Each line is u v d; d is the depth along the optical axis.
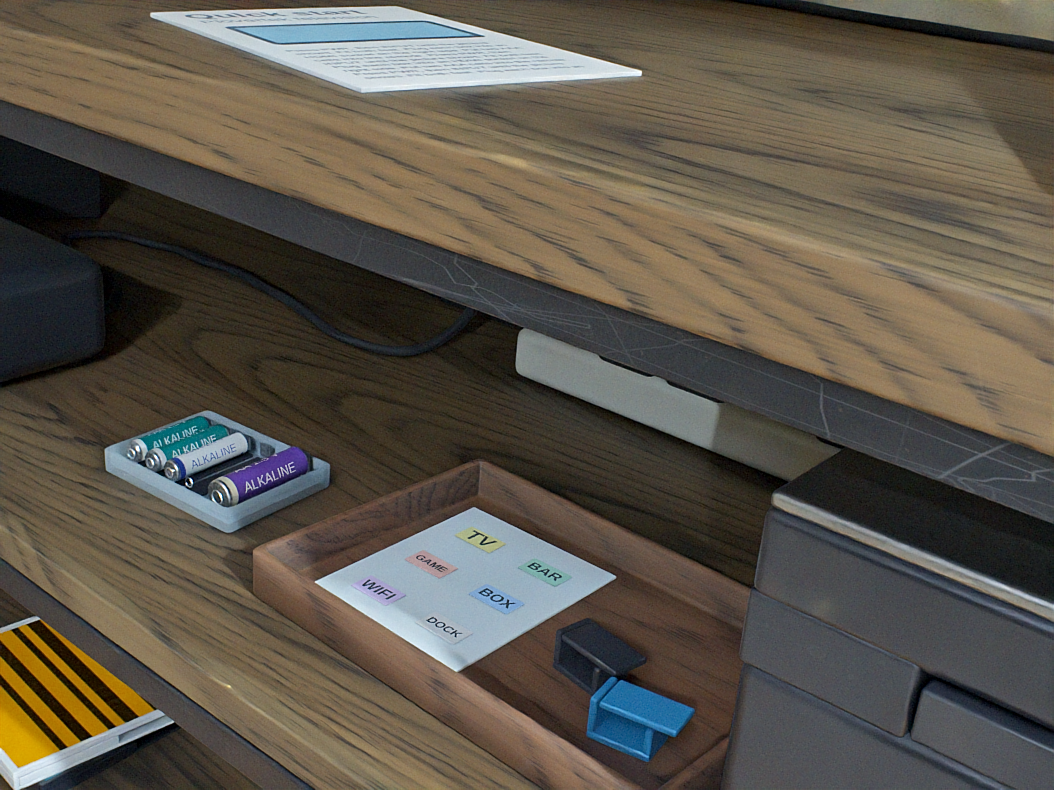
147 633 0.492
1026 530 0.310
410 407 0.699
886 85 0.447
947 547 0.299
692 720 0.460
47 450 0.621
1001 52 0.558
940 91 0.445
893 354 0.253
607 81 0.409
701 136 0.343
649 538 0.588
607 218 0.290
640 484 0.636
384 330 0.801
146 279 0.854
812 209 0.281
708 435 0.667
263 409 0.683
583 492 0.624
